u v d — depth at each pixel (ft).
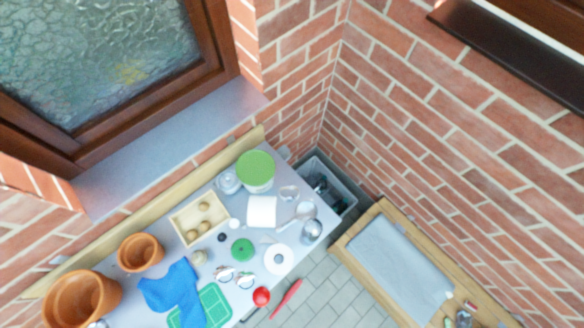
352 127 3.998
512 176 2.444
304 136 4.560
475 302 3.869
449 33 1.981
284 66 2.631
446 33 2.107
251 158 2.849
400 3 2.240
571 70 1.810
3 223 1.720
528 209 2.537
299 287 5.220
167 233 2.895
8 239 1.832
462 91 2.298
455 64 2.210
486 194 2.806
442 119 2.649
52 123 1.938
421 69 2.473
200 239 2.788
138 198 2.526
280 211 3.024
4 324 2.508
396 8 2.295
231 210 3.017
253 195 3.097
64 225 2.116
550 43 1.905
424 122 2.851
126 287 2.665
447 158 2.911
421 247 4.178
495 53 1.862
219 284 2.695
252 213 2.679
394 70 2.725
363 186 4.947
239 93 2.719
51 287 2.237
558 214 2.328
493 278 3.627
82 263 2.540
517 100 2.011
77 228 2.233
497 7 2.012
